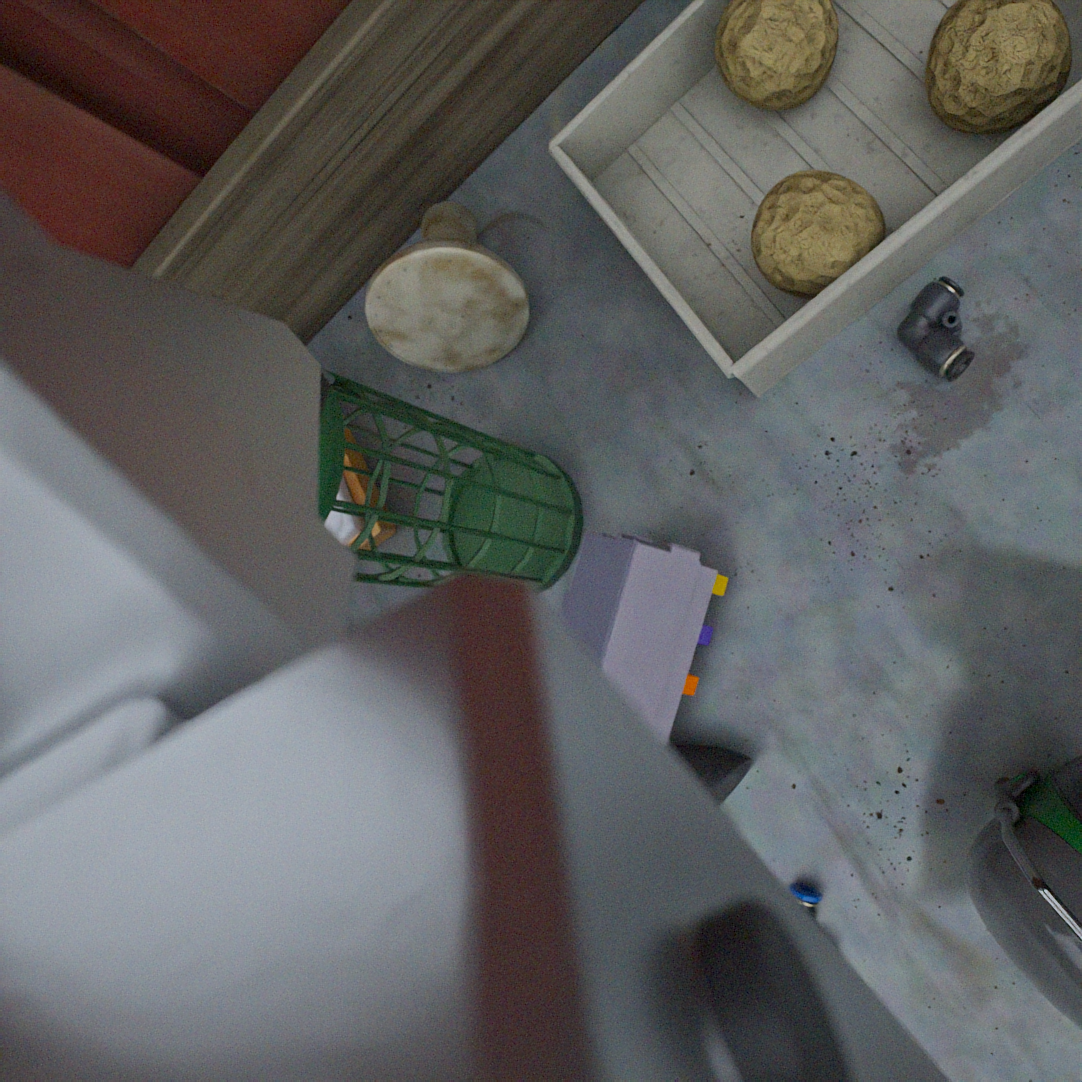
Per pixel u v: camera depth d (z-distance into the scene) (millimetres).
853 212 346
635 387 440
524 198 483
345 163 449
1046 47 317
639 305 443
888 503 376
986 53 321
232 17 382
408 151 464
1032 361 353
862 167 391
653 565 362
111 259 456
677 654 381
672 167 437
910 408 375
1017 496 351
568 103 475
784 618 393
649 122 442
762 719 394
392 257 419
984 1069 337
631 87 415
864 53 395
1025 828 264
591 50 467
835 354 393
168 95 415
